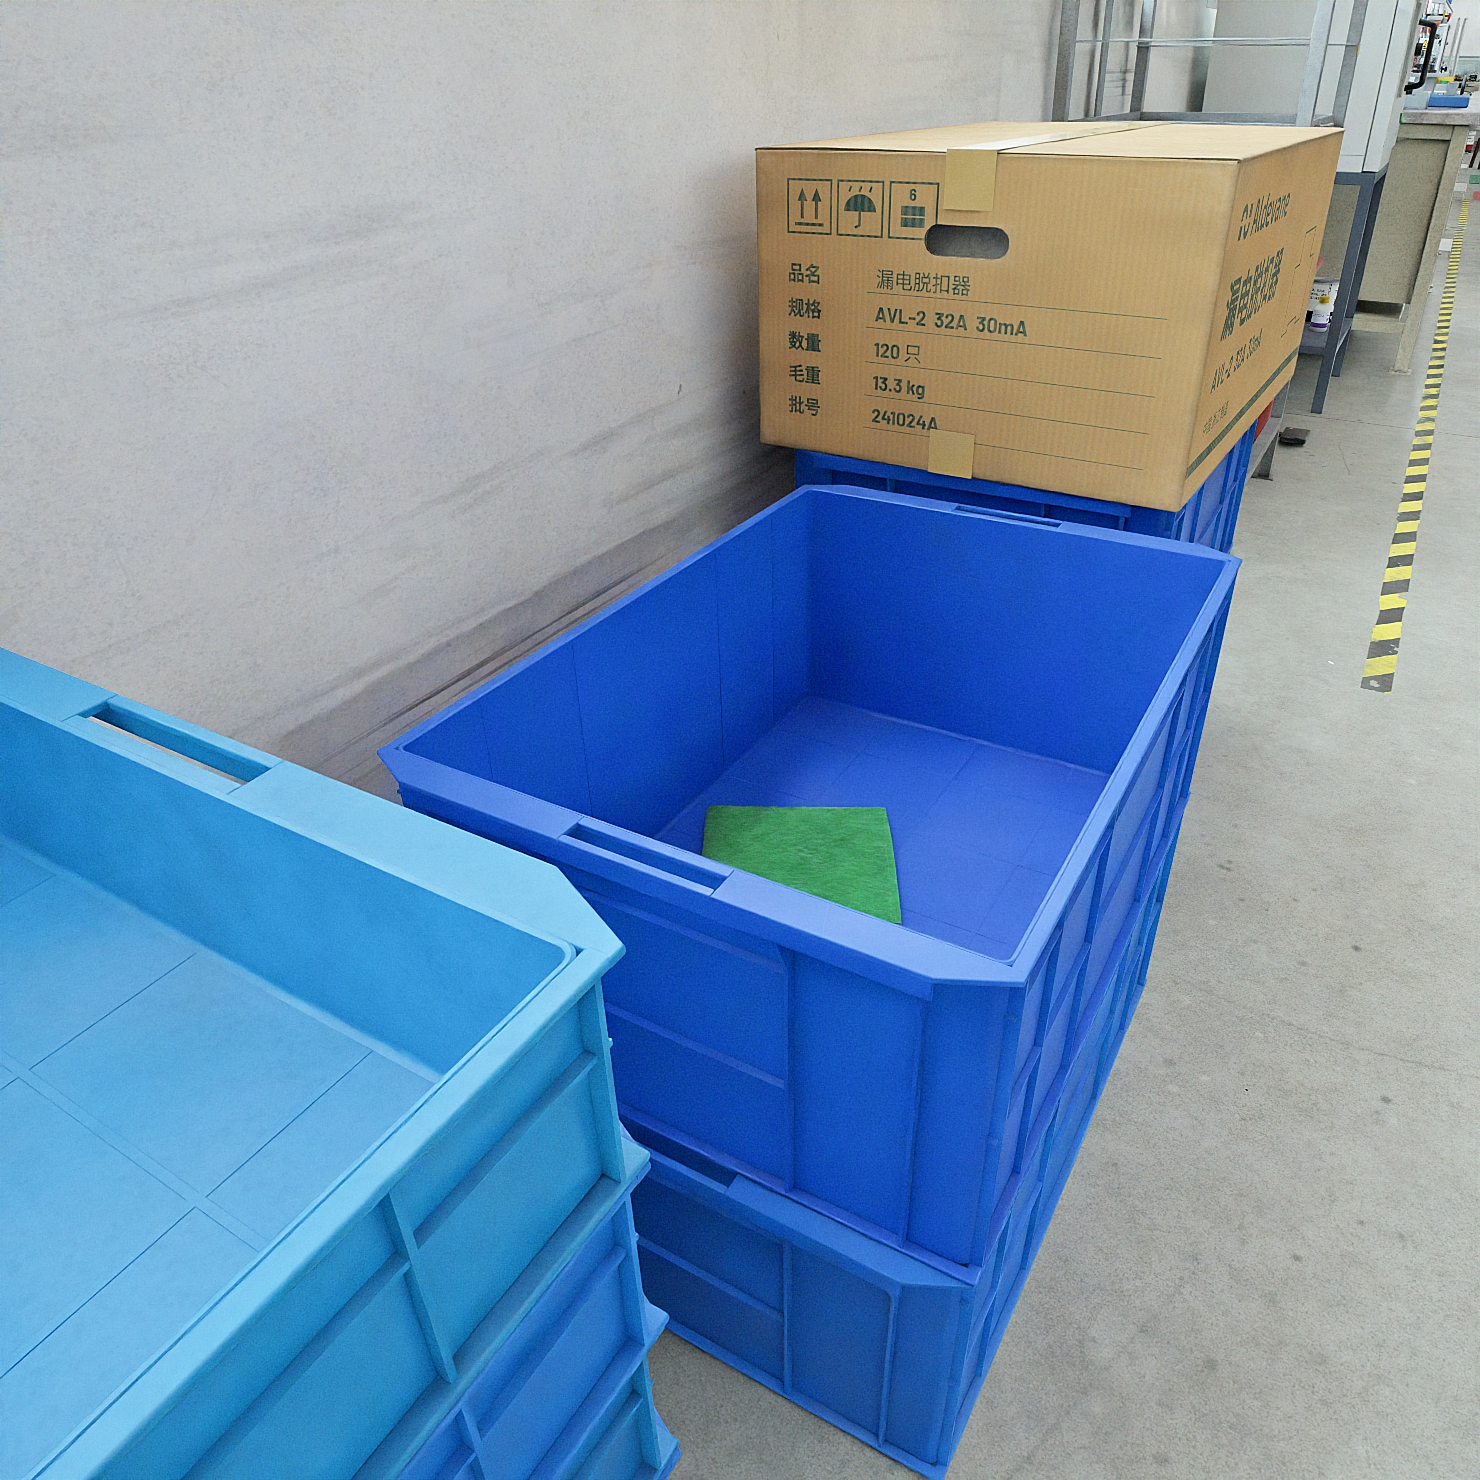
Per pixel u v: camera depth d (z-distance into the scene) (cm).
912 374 109.6
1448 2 986.8
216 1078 37.3
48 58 59.5
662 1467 43.3
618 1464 41.2
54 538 67.0
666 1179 76.1
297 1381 23.0
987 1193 60.3
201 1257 31.5
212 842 38.3
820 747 113.1
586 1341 35.8
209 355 72.7
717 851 97.2
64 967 42.2
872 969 52.7
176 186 67.8
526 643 109.4
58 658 69.1
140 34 63.4
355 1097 36.5
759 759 111.4
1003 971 51.1
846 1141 63.9
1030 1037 61.5
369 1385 26.0
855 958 52.9
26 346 62.7
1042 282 98.6
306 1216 22.8
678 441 123.4
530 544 106.1
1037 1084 69.0
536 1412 33.9
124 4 62.1
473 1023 34.4
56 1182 33.7
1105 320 97.2
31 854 48.4
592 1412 36.4
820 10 125.8
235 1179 33.8
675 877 57.7
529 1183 30.2
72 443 66.4
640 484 119.2
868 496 107.3
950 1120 58.4
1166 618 97.1
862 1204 66.1
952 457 111.2
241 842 37.1
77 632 69.7
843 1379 77.0
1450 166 312.5
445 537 96.1
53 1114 36.0
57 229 62.4
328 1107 36.2
